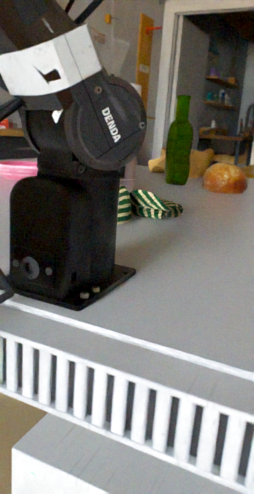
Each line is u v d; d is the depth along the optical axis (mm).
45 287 289
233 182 886
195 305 304
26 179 280
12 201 286
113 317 276
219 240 497
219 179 885
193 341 252
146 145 4486
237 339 258
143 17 3892
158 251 433
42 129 302
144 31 3956
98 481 603
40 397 252
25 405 996
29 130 321
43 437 679
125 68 3819
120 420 229
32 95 284
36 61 248
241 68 7055
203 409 208
